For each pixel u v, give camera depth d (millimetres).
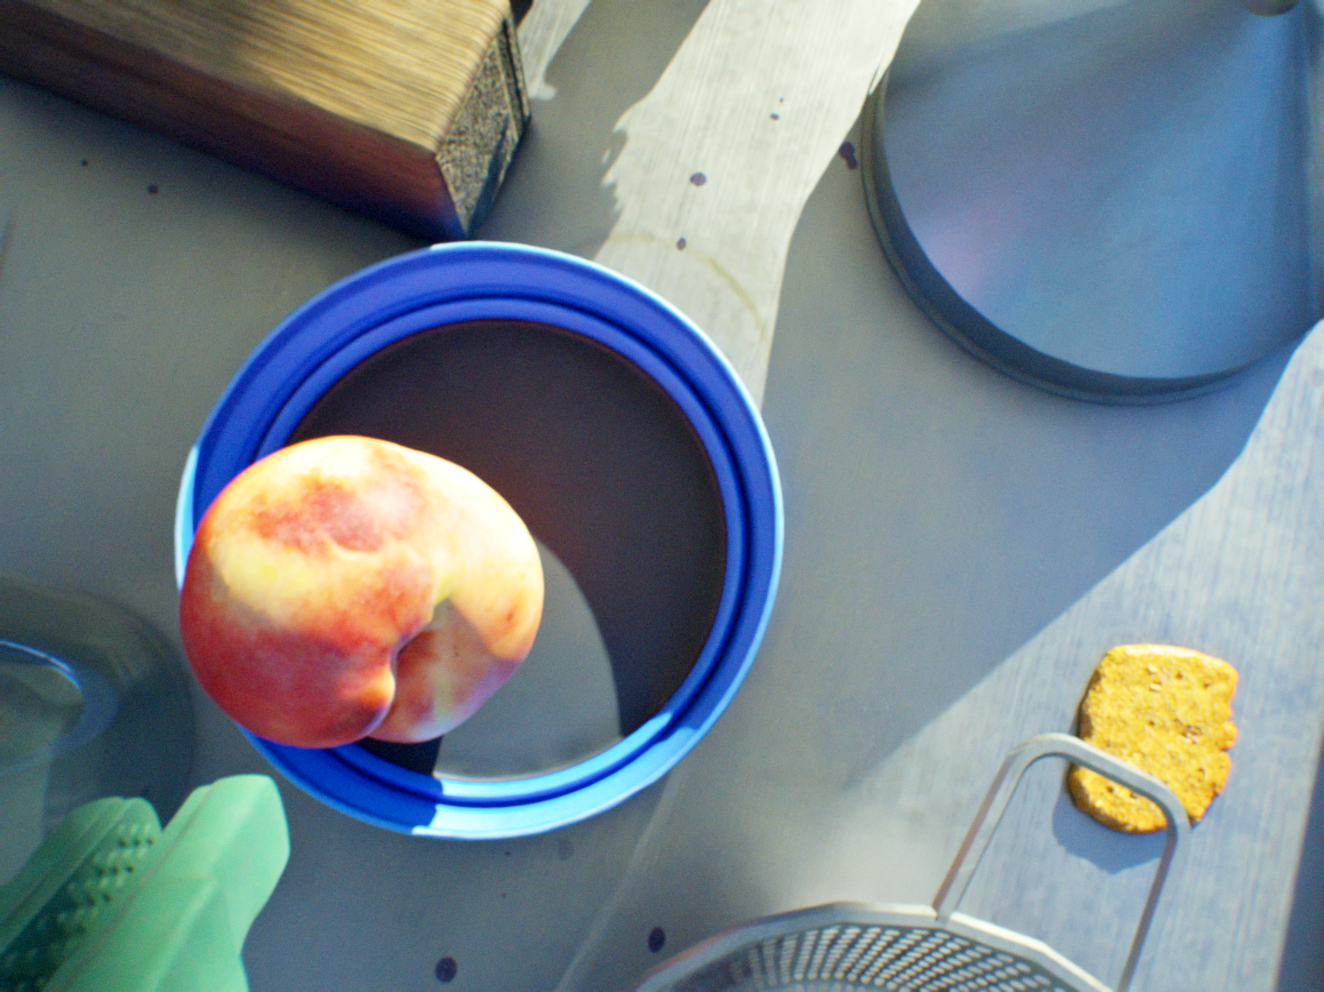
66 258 377
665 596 357
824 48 394
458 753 348
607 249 380
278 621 263
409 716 296
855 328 376
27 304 374
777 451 369
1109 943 344
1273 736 355
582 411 366
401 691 294
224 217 380
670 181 384
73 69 353
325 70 314
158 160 383
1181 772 347
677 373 361
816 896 345
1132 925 345
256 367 342
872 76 392
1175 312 339
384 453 290
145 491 364
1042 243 337
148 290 375
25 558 359
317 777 328
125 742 350
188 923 136
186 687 353
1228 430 372
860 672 357
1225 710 351
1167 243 327
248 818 167
